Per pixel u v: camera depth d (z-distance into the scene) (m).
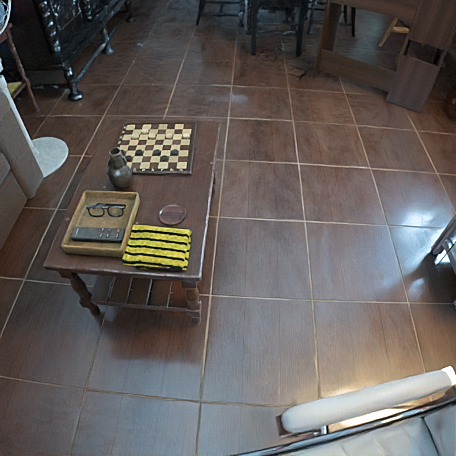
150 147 1.369
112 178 1.182
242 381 1.214
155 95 2.438
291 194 1.807
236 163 1.960
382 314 1.375
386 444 0.677
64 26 2.200
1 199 1.462
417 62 2.123
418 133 2.181
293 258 1.554
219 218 1.702
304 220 1.697
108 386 1.194
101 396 1.170
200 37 3.119
